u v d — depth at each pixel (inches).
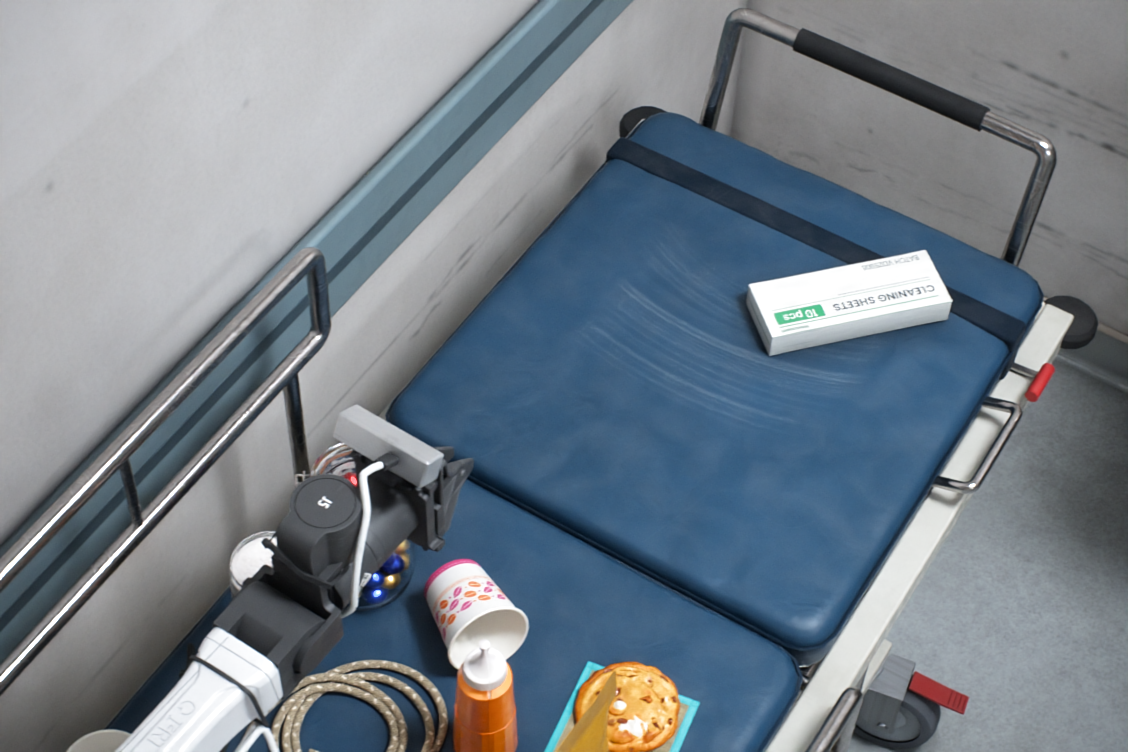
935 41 119.52
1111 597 119.16
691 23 118.73
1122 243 121.99
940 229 130.12
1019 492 124.03
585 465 86.00
